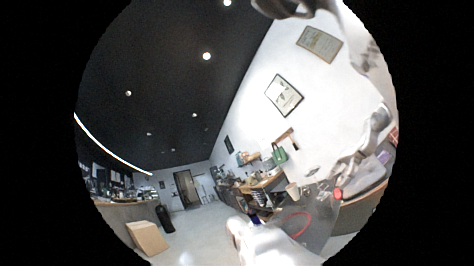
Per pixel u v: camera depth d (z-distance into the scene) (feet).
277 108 3.466
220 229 3.250
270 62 3.304
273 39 2.745
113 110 1.798
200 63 3.298
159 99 3.582
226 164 9.152
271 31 2.627
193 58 2.949
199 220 5.002
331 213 0.307
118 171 4.204
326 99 1.820
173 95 3.908
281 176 3.256
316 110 2.185
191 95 4.507
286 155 3.142
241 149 6.290
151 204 3.853
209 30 2.170
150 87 2.805
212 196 12.560
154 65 2.205
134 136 4.053
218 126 8.370
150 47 1.511
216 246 1.577
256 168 5.124
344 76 1.077
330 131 1.823
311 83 2.138
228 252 1.143
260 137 4.591
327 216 0.318
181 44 2.184
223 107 6.536
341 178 0.435
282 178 3.207
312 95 2.212
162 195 8.912
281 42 2.510
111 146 2.625
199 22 1.715
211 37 2.471
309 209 0.696
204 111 6.011
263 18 2.097
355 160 0.282
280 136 3.516
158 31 1.203
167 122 5.088
